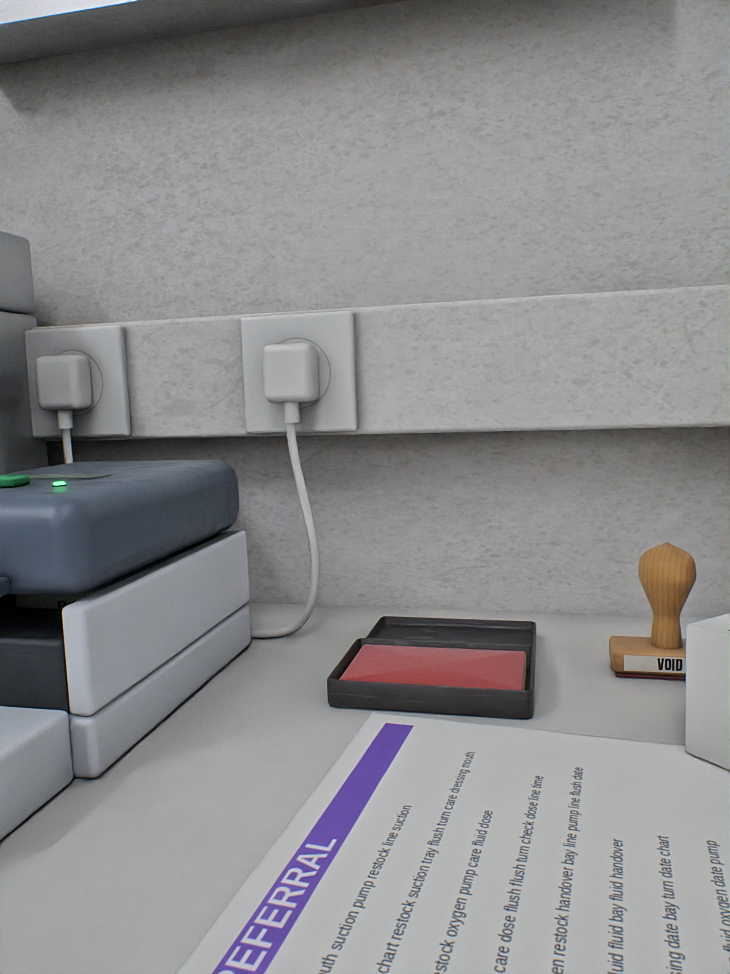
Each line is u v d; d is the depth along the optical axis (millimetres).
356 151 573
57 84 622
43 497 341
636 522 558
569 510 568
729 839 282
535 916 245
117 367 575
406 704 403
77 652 336
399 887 261
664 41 517
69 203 632
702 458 542
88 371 573
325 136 577
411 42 555
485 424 525
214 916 251
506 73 542
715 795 313
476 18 543
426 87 556
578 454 562
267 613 599
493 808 308
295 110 580
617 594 567
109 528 354
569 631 529
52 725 328
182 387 574
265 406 551
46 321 650
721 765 332
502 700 391
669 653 434
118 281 630
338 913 250
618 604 568
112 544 356
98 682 344
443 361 527
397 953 231
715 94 514
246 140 592
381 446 595
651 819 297
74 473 438
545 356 511
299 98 578
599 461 559
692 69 515
